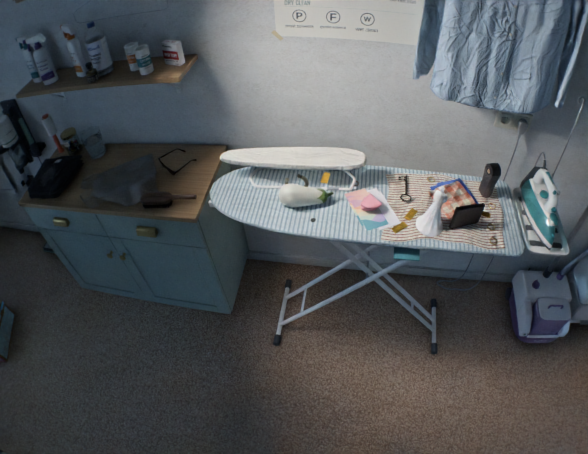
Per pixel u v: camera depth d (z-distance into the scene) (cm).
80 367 188.1
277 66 137.6
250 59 136.6
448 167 160.4
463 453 155.2
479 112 137.4
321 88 142.3
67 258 187.6
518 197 137.9
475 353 187.3
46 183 151.9
